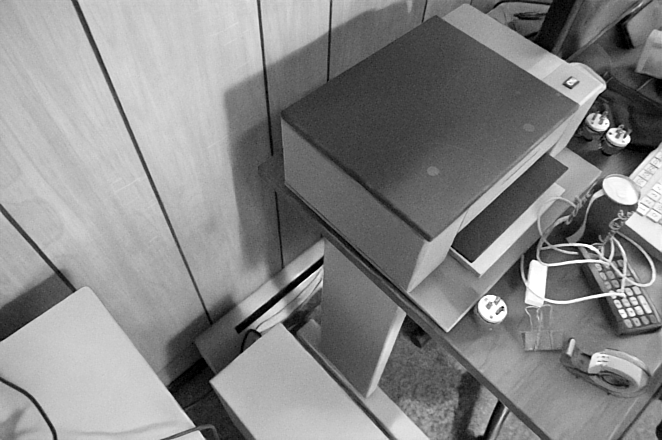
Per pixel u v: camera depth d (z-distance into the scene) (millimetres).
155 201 810
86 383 633
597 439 614
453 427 1327
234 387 988
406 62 728
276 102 871
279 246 1248
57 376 636
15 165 592
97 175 690
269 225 1140
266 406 972
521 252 740
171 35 632
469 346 671
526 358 665
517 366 659
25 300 744
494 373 653
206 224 956
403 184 607
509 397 637
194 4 627
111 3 550
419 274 658
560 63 763
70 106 594
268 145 936
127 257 850
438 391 1376
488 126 666
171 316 1085
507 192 746
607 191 675
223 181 907
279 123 916
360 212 659
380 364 1088
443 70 722
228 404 972
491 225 713
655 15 1048
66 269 764
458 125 665
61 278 770
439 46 751
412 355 1427
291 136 681
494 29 802
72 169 654
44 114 577
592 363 622
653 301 719
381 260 694
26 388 626
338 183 658
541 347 669
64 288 788
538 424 621
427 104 683
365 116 666
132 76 629
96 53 578
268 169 818
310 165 689
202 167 840
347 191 652
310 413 968
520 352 670
